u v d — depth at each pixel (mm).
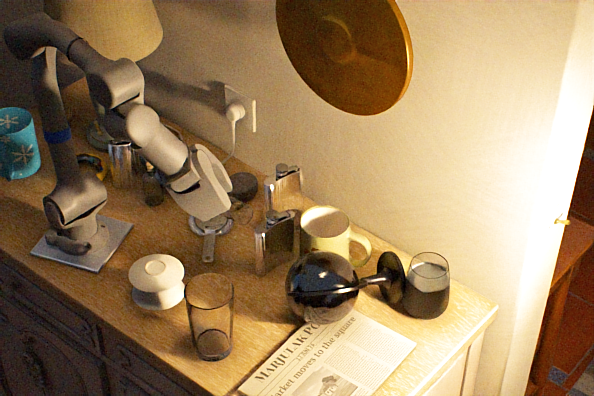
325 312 1946
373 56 1862
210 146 2413
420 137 2013
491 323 2173
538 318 2260
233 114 2276
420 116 1983
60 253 2124
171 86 2427
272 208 2191
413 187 2100
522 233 1981
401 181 2113
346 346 1989
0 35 2782
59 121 1962
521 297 2088
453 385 2173
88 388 2293
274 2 2065
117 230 2182
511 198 1950
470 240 2079
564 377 3289
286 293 1976
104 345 2152
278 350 1972
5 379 2607
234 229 2216
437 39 1857
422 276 2032
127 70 1749
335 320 1975
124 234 2175
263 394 1895
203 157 1896
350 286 1955
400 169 2096
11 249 2137
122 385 2165
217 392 1903
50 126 1961
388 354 1980
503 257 2047
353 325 2028
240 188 2264
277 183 2160
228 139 2399
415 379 1950
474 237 2068
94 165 2341
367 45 1856
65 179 2035
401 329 2038
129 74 1749
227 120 2364
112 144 2214
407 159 2068
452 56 1856
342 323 2030
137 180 2289
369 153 2127
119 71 1742
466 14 1788
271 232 2065
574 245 2597
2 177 2295
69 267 2109
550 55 1726
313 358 1963
